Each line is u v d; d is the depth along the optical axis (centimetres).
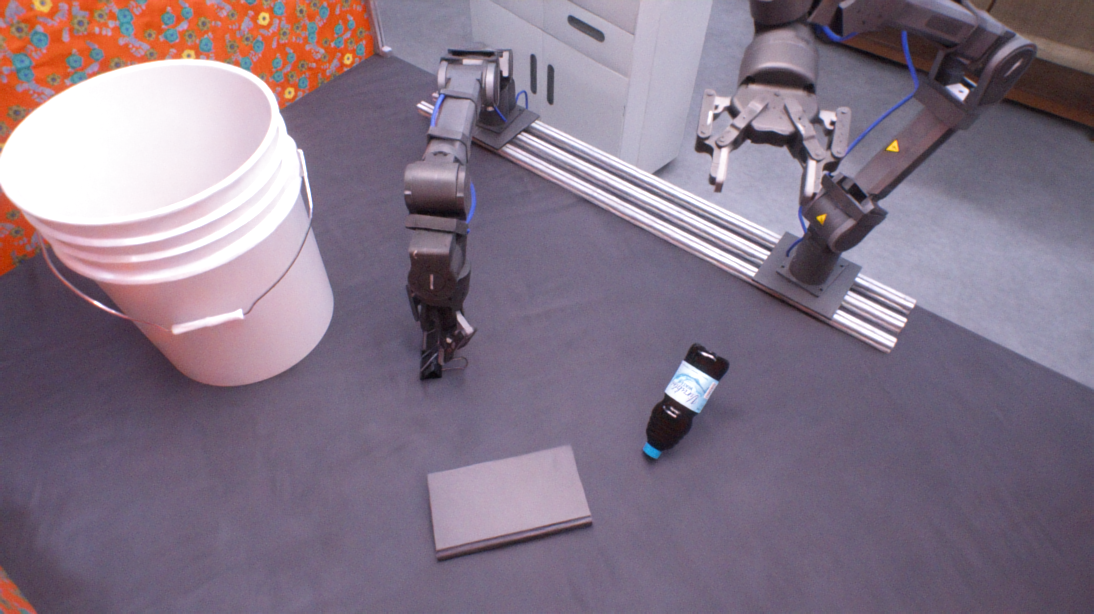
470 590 78.9
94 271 73.7
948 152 270.1
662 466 89.0
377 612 77.2
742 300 107.3
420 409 94.2
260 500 85.6
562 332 102.9
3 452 89.5
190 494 86.0
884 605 78.2
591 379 97.6
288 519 84.0
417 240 75.0
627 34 195.0
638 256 113.2
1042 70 286.6
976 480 88.2
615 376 98.0
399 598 78.2
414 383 96.9
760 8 62.3
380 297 107.0
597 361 99.6
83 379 96.8
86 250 71.2
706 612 77.6
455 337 88.2
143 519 83.9
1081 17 274.5
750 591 79.1
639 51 198.6
